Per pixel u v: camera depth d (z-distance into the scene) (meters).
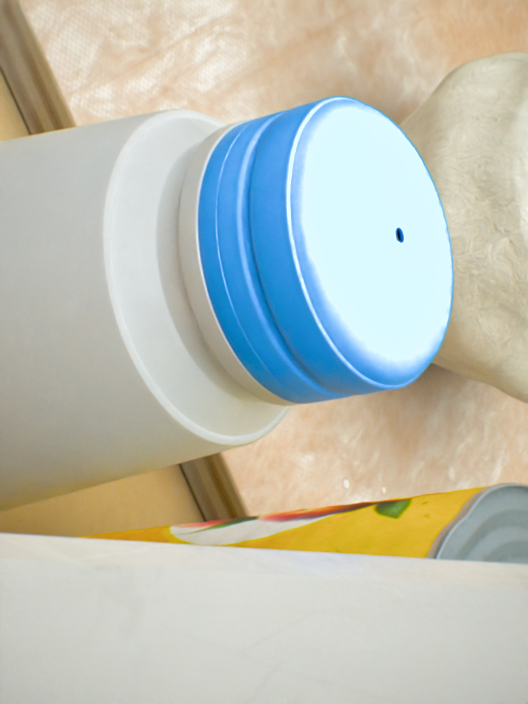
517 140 0.345
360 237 0.191
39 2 0.303
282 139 0.192
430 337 0.203
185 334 0.199
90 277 0.197
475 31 0.465
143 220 0.199
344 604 0.076
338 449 0.365
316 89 0.384
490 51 0.472
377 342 0.192
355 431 0.372
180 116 0.214
